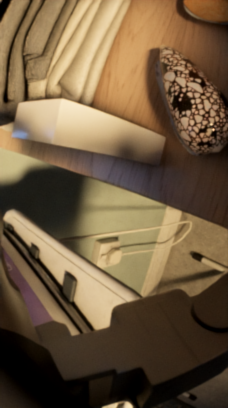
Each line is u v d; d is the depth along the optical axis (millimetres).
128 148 167
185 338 55
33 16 150
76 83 227
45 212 602
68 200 643
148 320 59
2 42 141
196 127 133
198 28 160
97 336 54
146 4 190
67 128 127
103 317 218
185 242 1108
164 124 195
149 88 201
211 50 158
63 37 186
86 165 257
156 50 192
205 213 177
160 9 181
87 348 51
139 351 51
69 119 126
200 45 163
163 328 57
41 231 276
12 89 178
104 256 770
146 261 1062
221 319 60
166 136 194
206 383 1024
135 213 880
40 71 178
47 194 588
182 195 188
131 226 890
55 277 263
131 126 162
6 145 387
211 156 171
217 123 128
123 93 220
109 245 778
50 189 590
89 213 715
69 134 129
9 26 135
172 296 66
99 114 139
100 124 142
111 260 775
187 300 70
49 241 263
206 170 174
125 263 946
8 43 145
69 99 231
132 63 211
